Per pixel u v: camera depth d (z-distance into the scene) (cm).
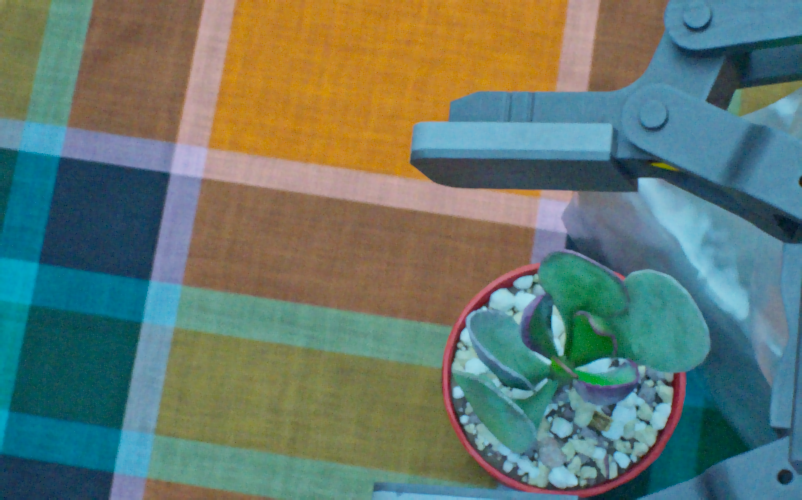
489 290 46.3
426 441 50.5
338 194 51.9
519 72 52.8
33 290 51.2
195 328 51.0
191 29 53.0
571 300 44.2
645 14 53.3
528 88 52.7
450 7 53.2
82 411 50.5
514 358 44.8
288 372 50.8
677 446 50.5
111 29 52.9
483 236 51.7
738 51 34.7
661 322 43.2
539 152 35.2
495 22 53.1
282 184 52.0
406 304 51.3
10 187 51.8
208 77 52.6
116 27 52.9
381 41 53.0
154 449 50.3
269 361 50.9
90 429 50.4
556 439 45.9
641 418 46.0
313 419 50.5
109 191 51.9
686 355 42.7
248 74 52.7
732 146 34.0
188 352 50.9
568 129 35.1
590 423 45.7
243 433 50.4
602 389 42.4
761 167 33.2
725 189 34.0
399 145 52.3
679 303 42.2
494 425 44.5
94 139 52.2
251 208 51.8
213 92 52.5
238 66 52.7
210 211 51.8
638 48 53.0
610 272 42.4
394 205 51.9
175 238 51.6
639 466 45.3
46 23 52.9
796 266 33.3
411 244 51.7
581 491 45.2
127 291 51.2
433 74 52.8
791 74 36.0
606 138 34.8
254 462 50.3
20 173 51.9
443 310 51.3
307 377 50.8
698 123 34.2
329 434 50.5
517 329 44.9
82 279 51.3
